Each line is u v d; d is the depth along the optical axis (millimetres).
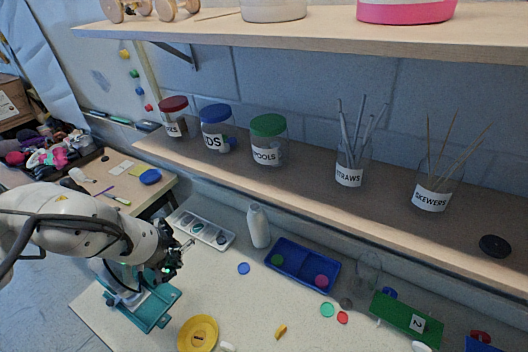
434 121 511
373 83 530
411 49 273
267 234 890
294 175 617
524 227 451
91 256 329
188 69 792
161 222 548
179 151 745
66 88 1252
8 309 1609
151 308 780
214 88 782
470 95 454
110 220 328
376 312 696
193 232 999
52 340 1444
